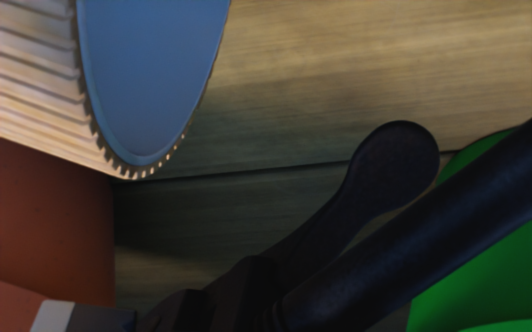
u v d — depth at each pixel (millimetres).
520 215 120
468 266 271
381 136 155
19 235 291
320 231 157
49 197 307
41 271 287
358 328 133
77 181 321
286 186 341
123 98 201
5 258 282
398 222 128
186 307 166
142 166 175
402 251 126
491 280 261
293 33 272
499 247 268
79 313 139
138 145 183
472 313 258
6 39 135
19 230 292
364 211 159
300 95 296
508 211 119
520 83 280
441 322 266
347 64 281
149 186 353
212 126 314
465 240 122
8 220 293
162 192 352
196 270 403
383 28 267
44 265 289
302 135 314
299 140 316
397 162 157
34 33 134
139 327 174
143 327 172
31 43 134
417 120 301
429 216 124
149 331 166
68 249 300
